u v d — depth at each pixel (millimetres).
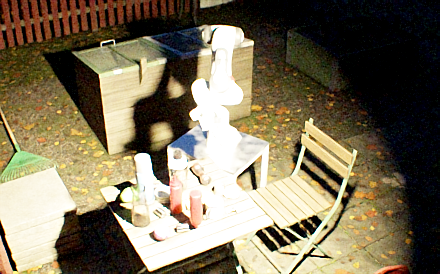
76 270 3074
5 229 2847
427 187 3798
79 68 4264
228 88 2506
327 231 3404
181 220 2411
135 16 6474
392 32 5563
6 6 5567
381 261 3164
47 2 6393
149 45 4392
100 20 6257
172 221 2404
